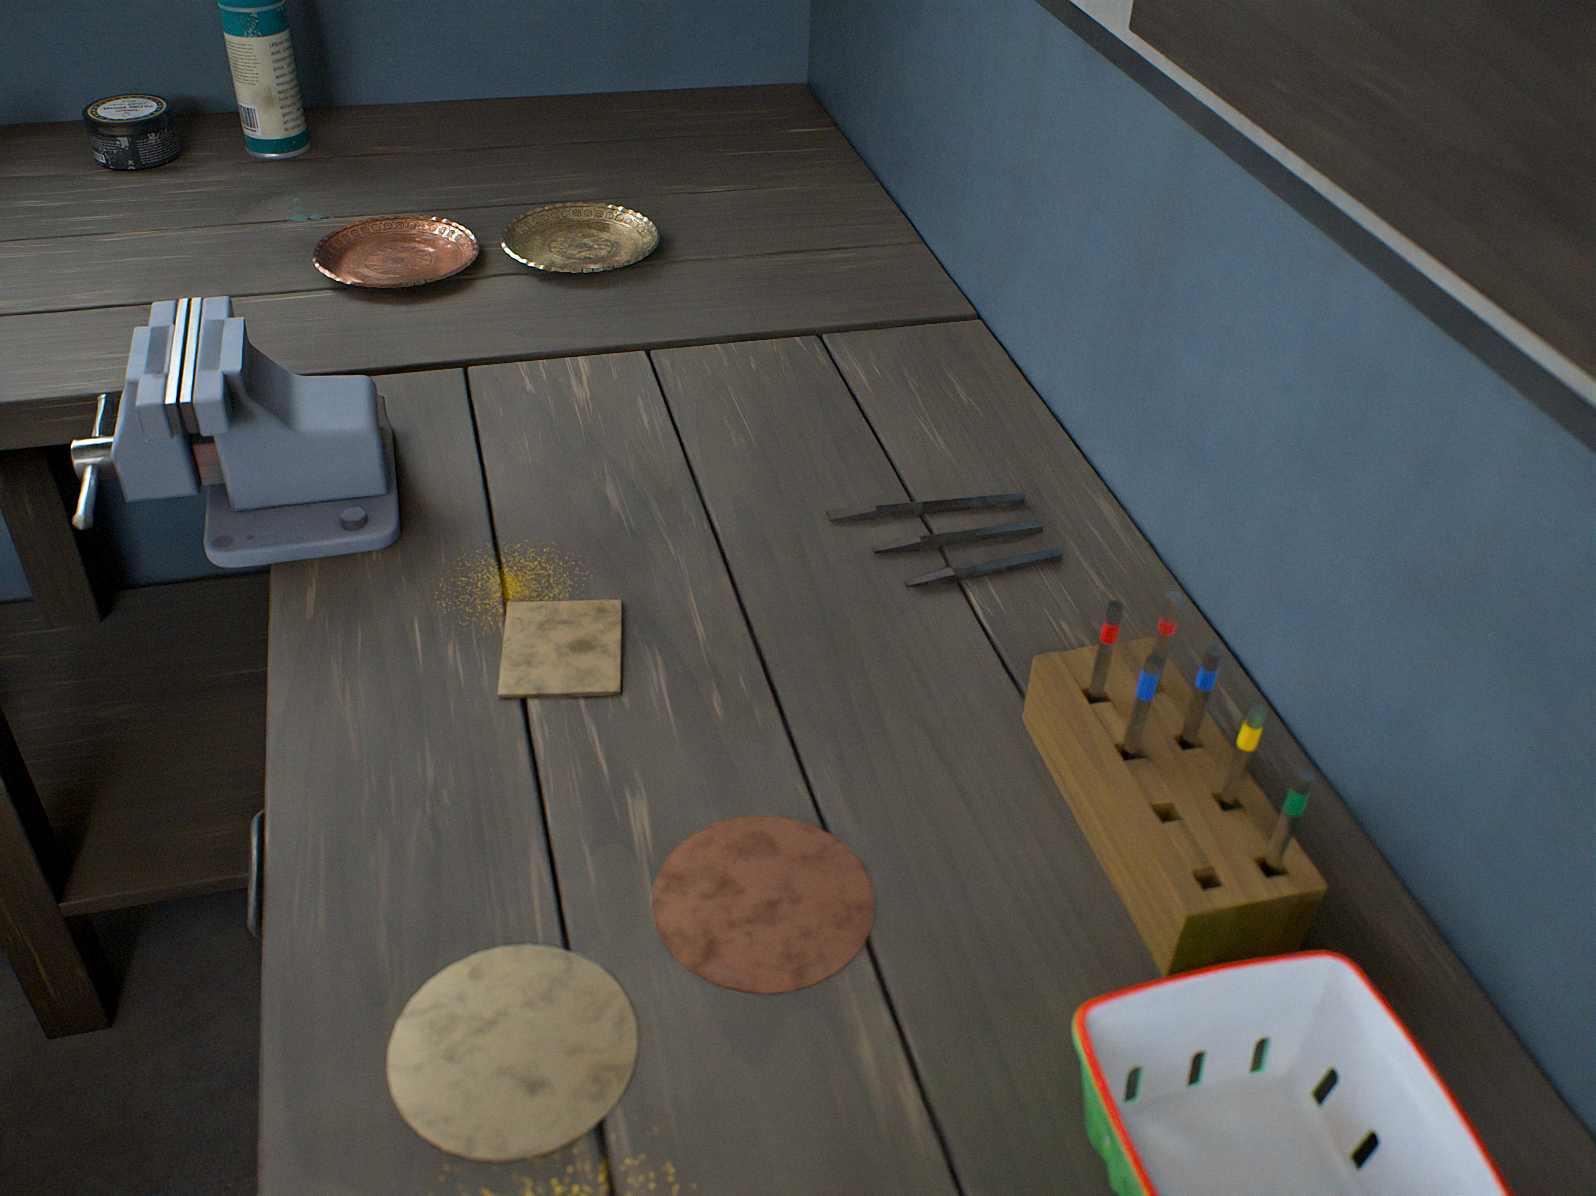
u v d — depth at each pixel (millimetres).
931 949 755
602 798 827
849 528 1043
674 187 1496
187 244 1344
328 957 734
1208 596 986
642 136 1598
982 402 1188
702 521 1040
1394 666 798
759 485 1080
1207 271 932
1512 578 699
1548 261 621
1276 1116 682
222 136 1545
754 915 766
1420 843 796
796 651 935
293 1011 708
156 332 968
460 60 1640
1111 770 786
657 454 1105
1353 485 812
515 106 1650
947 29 1304
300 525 991
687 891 776
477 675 903
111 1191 1493
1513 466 688
